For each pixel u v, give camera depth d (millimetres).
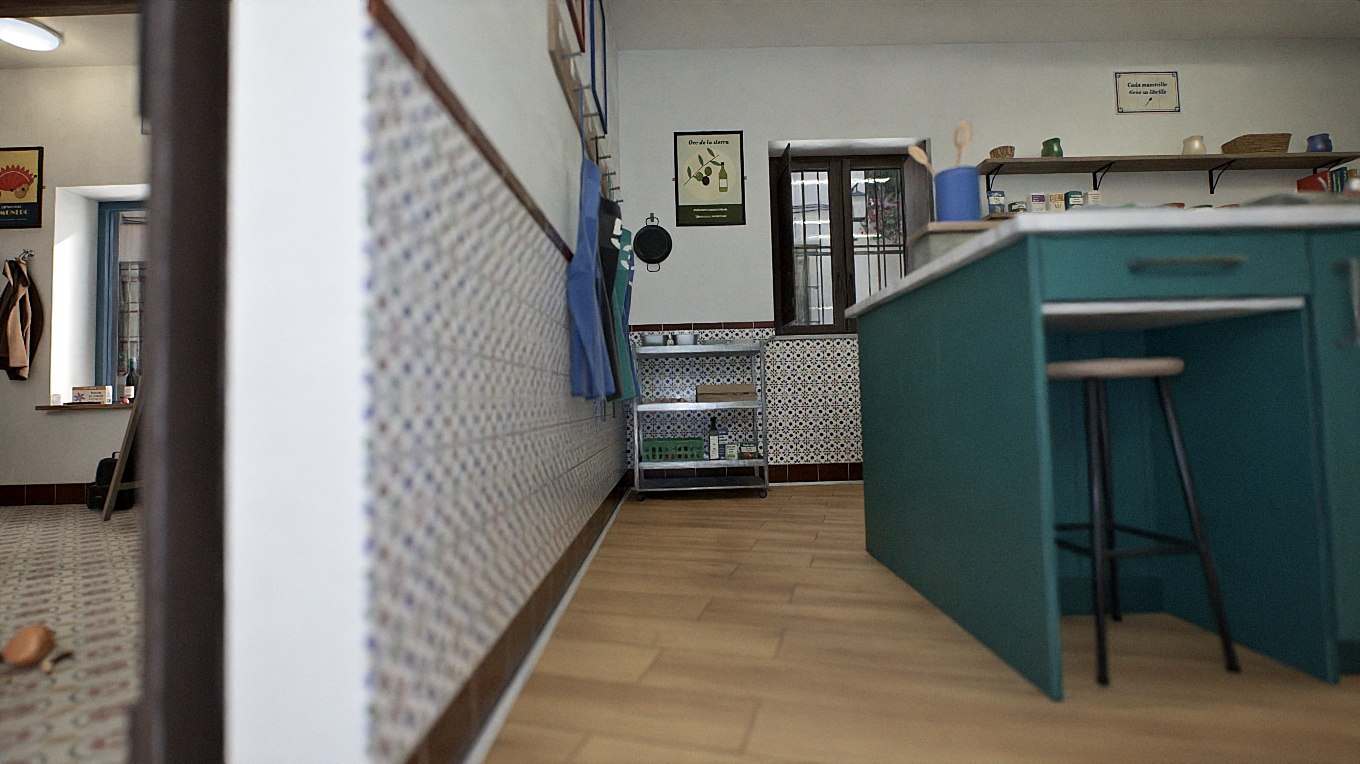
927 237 1673
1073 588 1530
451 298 953
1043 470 1126
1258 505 1268
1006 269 1228
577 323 1947
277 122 707
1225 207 3890
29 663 1370
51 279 4005
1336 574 1120
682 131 4072
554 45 1781
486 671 1063
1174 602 1495
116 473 3266
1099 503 1215
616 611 1658
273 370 693
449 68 987
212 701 714
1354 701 1069
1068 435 1559
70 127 4054
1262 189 4075
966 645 1368
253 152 705
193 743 684
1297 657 1192
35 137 4050
